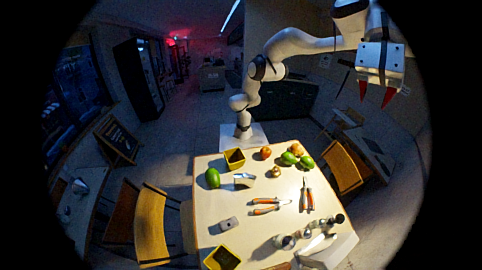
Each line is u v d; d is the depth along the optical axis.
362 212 0.378
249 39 1.436
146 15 1.096
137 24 1.248
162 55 3.408
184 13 1.654
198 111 2.513
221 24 3.079
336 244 0.156
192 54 6.069
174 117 2.330
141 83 1.595
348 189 0.447
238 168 0.541
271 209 0.367
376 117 0.833
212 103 2.849
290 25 1.263
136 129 1.989
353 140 0.716
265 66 0.376
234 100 0.674
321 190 0.424
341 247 0.131
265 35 1.405
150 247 0.236
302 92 1.805
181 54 5.333
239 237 0.307
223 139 0.934
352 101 1.218
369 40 0.064
